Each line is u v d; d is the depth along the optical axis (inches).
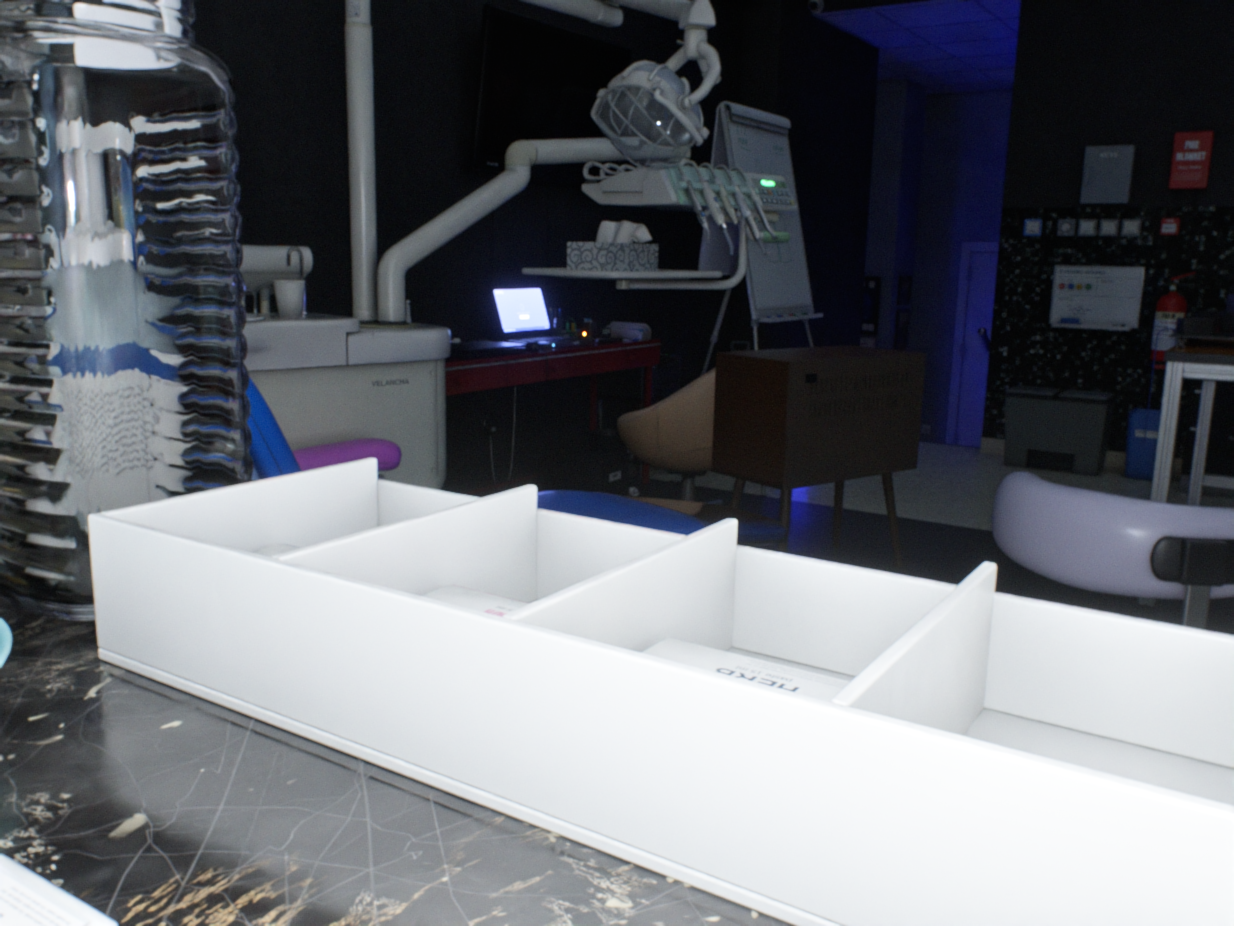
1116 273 230.62
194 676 12.87
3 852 9.57
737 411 145.43
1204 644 11.23
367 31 96.12
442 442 101.72
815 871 8.53
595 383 212.88
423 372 98.34
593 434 206.09
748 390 143.29
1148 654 11.55
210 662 12.65
